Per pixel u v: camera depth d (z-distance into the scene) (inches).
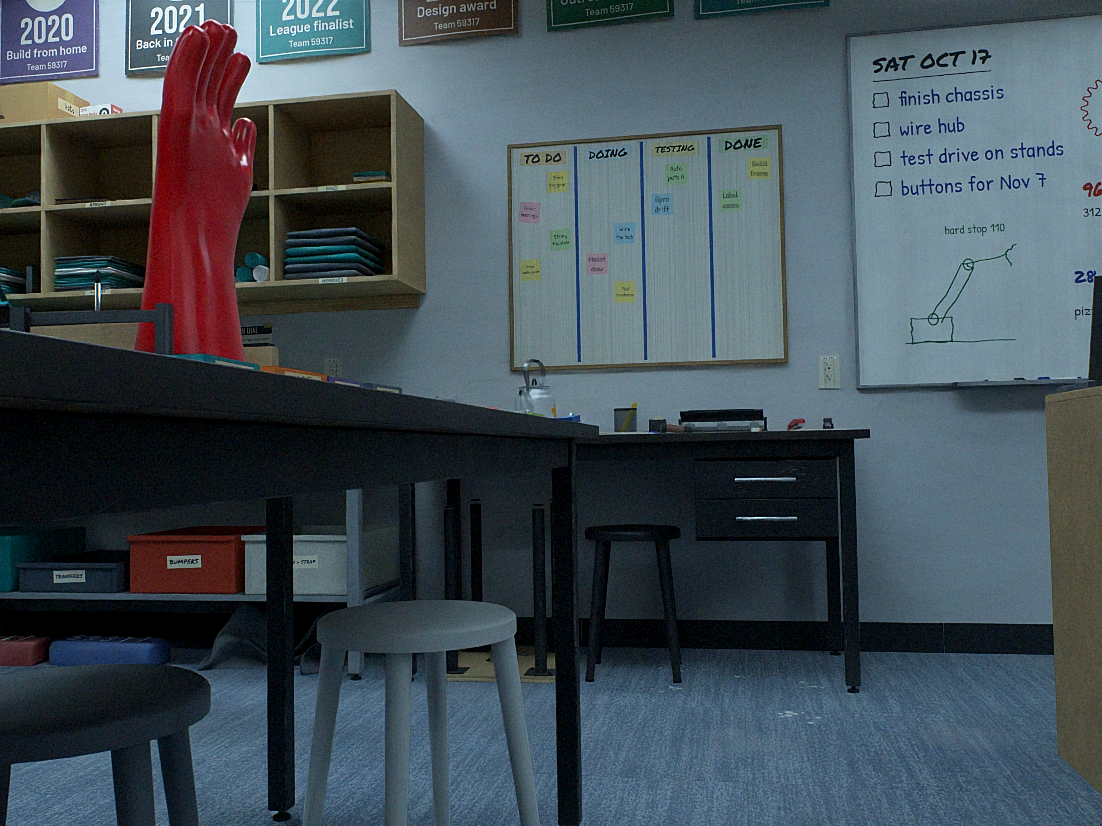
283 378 22.79
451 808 77.99
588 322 142.72
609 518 141.74
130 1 157.97
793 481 112.26
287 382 22.99
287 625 76.44
